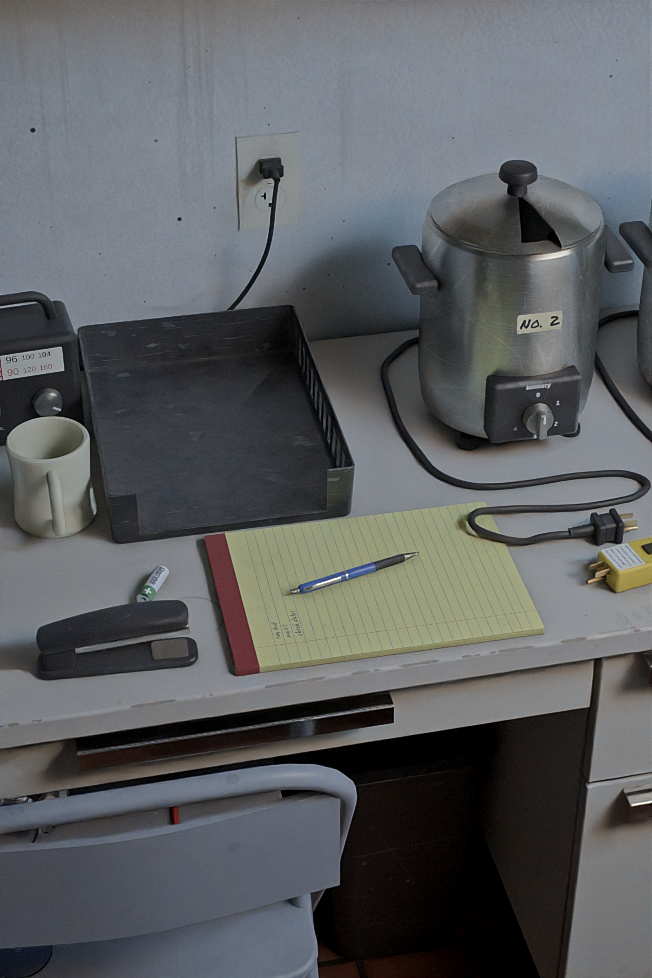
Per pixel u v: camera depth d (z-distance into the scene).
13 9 1.819
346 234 2.058
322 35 1.910
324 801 1.504
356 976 2.256
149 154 1.946
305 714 1.644
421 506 1.839
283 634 1.658
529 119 2.024
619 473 1.877
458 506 1.825
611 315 2.149
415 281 1.822
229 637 1.655
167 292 2.050
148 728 1.629
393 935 2.251
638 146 2.076
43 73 1.866
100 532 1.804
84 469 1.774
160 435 1.943
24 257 1.984
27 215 1.955
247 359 2.074
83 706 1.589
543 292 1.794
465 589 1.713
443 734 2.273
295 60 1.920
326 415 1.904
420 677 1.646
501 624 1.669
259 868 1.523
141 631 1.600
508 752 2.101
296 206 2.017
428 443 1.935
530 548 1.779
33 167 1.924
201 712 1.611
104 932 1.515
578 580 1.736
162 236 2.007
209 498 1.845
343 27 1.910
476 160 2.039
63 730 1.587
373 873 2.166
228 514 1.822
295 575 1.732
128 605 1.616
